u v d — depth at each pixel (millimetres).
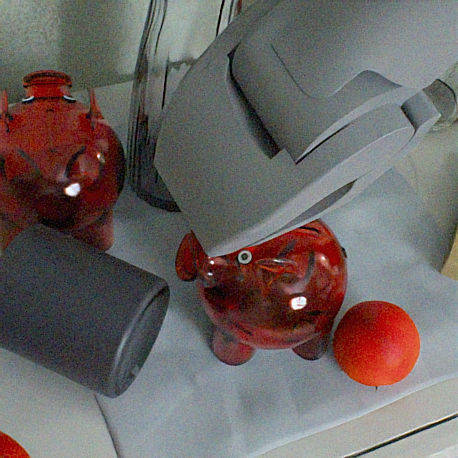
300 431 544
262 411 549
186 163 405
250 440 535
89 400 539
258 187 375
